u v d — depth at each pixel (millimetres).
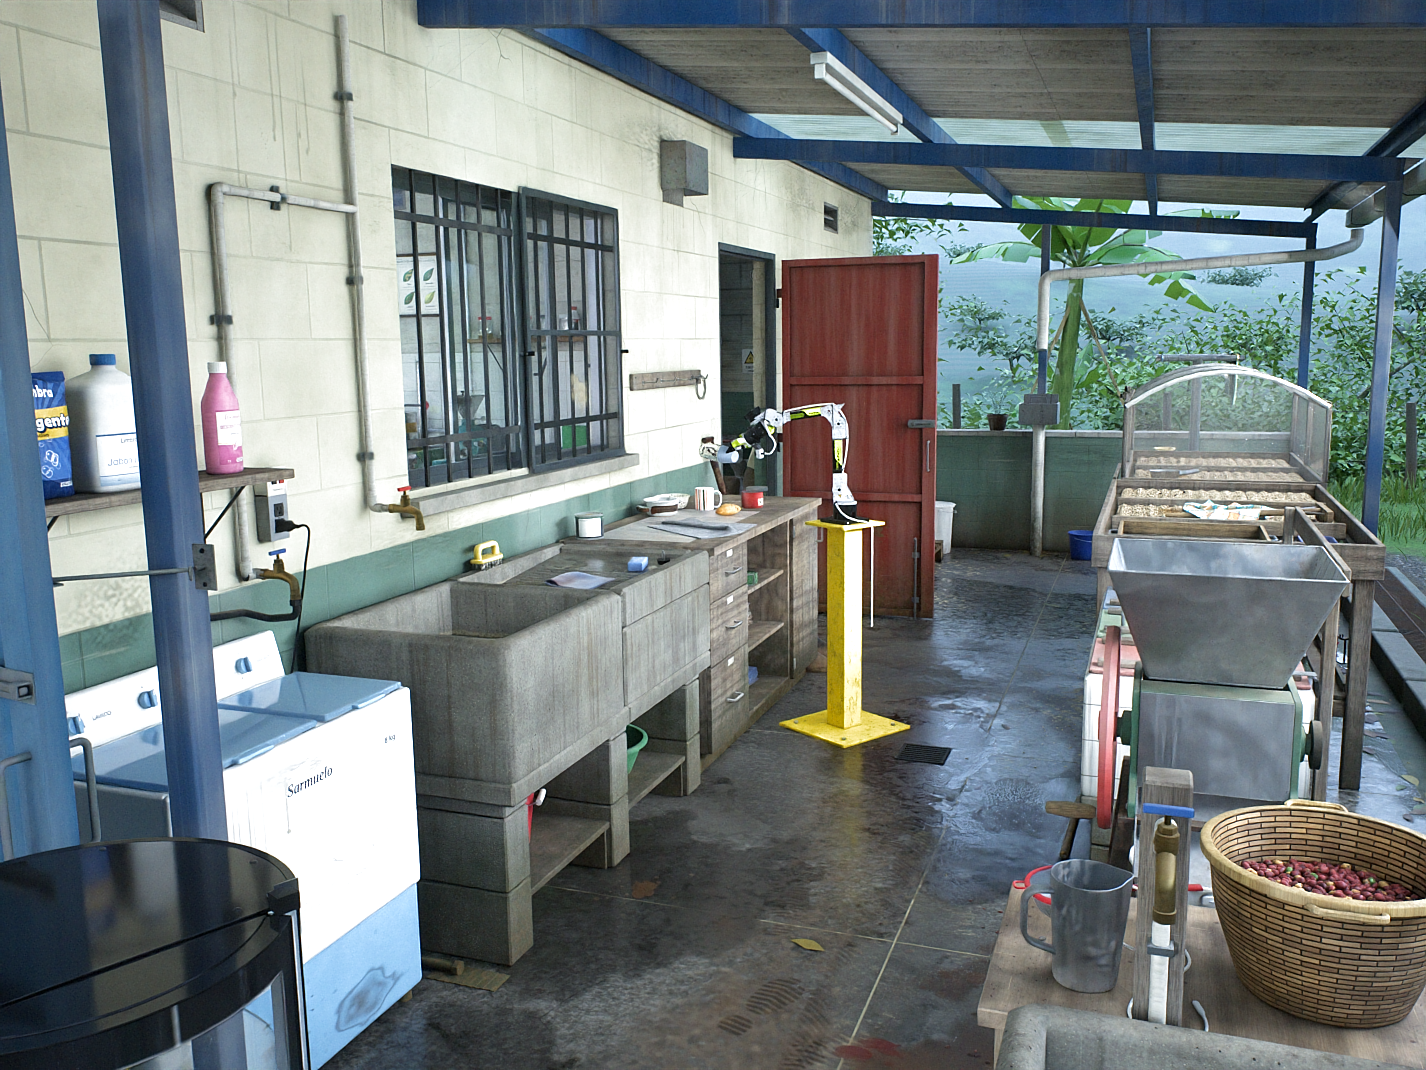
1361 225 7882
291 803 2462
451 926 3119
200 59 2752
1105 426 25458
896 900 3407
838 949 3137
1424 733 4692
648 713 4223
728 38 4334
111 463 2355
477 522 3958
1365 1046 1618
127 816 2195
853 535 4787
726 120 5709
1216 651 2414
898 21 3058
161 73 1741
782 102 5592
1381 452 5296
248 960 1192
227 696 2783
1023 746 4682
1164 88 4613
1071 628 6581
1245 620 2341
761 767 4494
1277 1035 1647
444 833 3081
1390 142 5261
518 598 3593
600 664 3402
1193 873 2339
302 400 3127
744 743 4768
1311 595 2256
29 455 1605
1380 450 5296
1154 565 2682
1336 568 2350
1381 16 2692
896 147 5830
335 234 3223
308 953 2532
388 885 2791
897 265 6607
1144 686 2465
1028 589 7628
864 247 8856
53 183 2403
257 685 2871
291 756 2456
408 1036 2770
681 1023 2805
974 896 3423
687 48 4552
